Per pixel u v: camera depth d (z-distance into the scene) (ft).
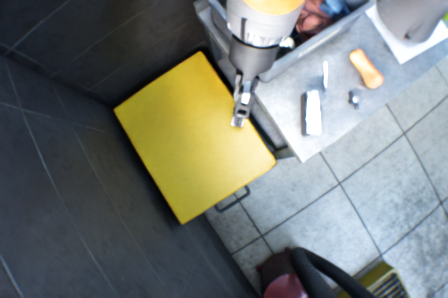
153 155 3.323
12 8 1.395
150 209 2.884
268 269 4.440
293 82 2.457
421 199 4.943
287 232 5.117
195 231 3.956
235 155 3.250
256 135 3.253
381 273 4.580
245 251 5.144
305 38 2.219
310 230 5.086
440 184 4.928
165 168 3.298
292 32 2.338
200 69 3.373
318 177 5.165
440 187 4.923
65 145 1.974
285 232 5.120
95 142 2.561
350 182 5.106
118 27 2.311
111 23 2.202
